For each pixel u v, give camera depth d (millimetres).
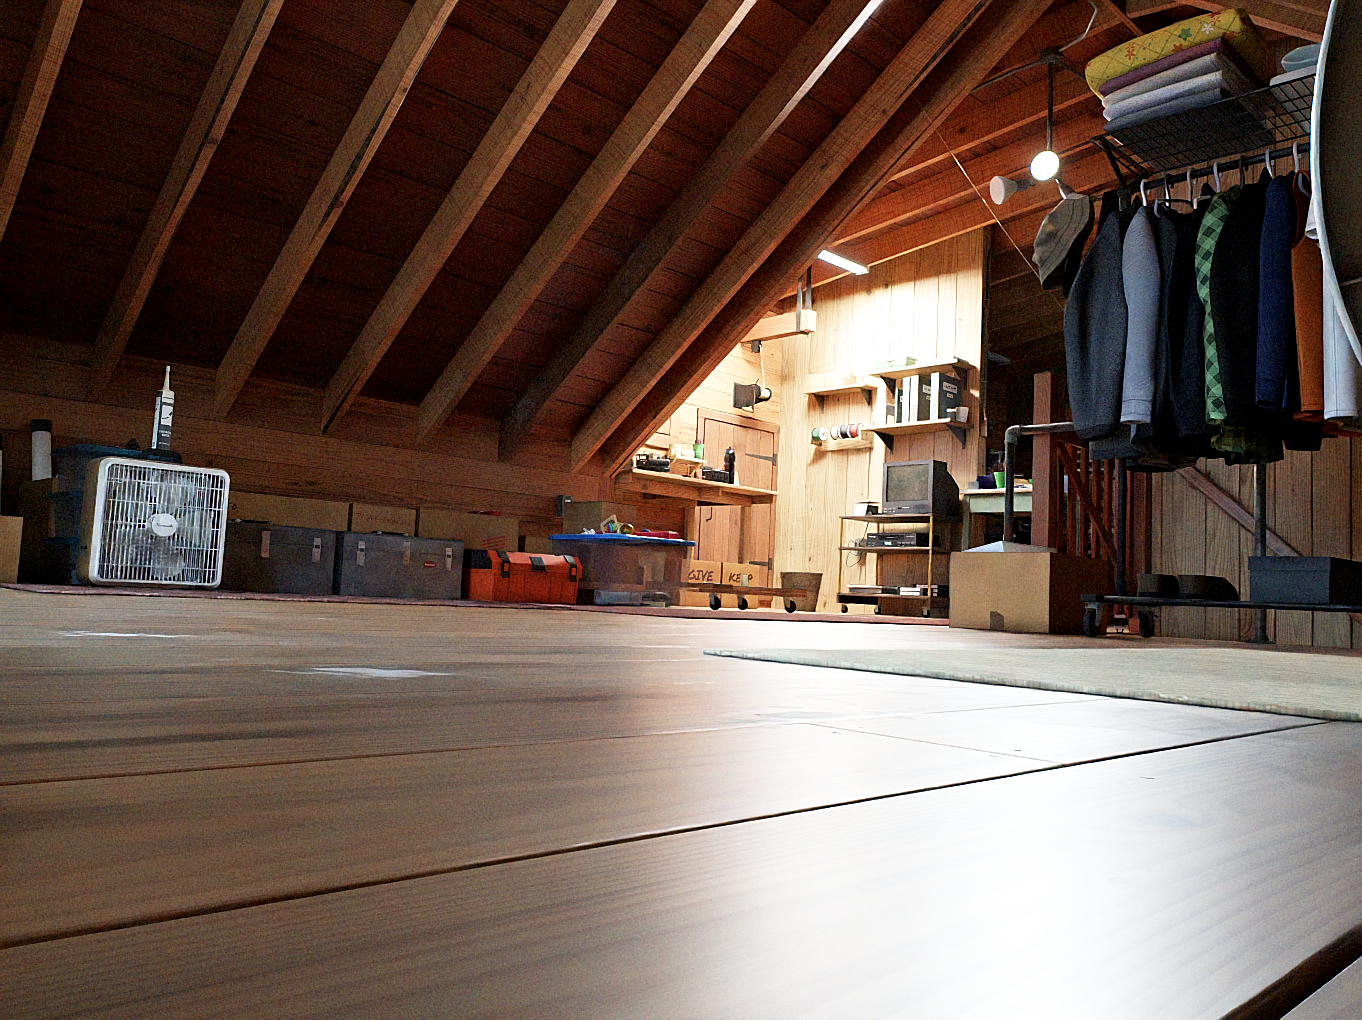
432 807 284
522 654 956
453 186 3994
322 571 3738
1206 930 205
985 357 6613
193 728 405
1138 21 4425
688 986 162
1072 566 3252
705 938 185
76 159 3368
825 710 586
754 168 4519
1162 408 2895
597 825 272
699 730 478
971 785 361
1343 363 2607
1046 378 4039
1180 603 2897
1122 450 3019
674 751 407
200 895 196
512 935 182
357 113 3587
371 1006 149
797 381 7658
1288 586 2731
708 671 857
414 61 3344
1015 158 5685
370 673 685
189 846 231
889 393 7063
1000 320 8262
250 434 4399
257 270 3980
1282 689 897
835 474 7326
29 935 172
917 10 4141
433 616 1921
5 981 151
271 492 4455
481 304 4564
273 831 248
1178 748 494
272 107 3471
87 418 3970
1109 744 497
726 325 5155
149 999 147
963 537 6314
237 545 3534
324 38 3346
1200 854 272
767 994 161
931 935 193
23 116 3044
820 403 7445
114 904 189
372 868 221
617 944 180
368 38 3400
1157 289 2934
